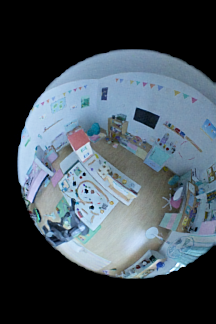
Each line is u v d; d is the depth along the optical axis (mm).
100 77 772
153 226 1189
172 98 850
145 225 1195
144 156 2083
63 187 783
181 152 1657
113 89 1239
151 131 1824
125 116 1900
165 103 1043
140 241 891
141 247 760
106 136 2699
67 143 1970
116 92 1312
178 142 1540
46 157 977
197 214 756
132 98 1325
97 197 929
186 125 1110
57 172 1299
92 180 1066
